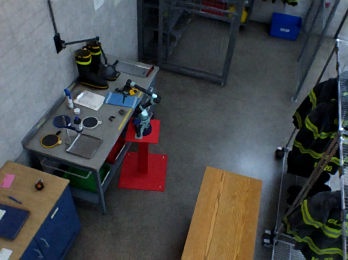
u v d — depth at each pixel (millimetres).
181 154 4244
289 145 4488
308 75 5594
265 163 4247
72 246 3342
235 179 2848
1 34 2408
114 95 3569
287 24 6470
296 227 2529
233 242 2463
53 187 2712
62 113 3336
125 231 3491
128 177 3932
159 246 3409
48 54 3027
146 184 3885
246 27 6379
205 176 2846
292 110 4969
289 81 5443
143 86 3709
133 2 4618
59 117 3278
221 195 2729
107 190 3807
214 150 4330
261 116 4831
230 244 2450
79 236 3417
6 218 2478
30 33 2713
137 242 3420
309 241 2659
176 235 3503
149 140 3389
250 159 4273
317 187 3417
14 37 2547
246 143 4454
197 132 4522
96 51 3497
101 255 3303
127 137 3394
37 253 2614
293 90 5292
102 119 3321
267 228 3636
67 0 3086
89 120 3281
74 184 3529
